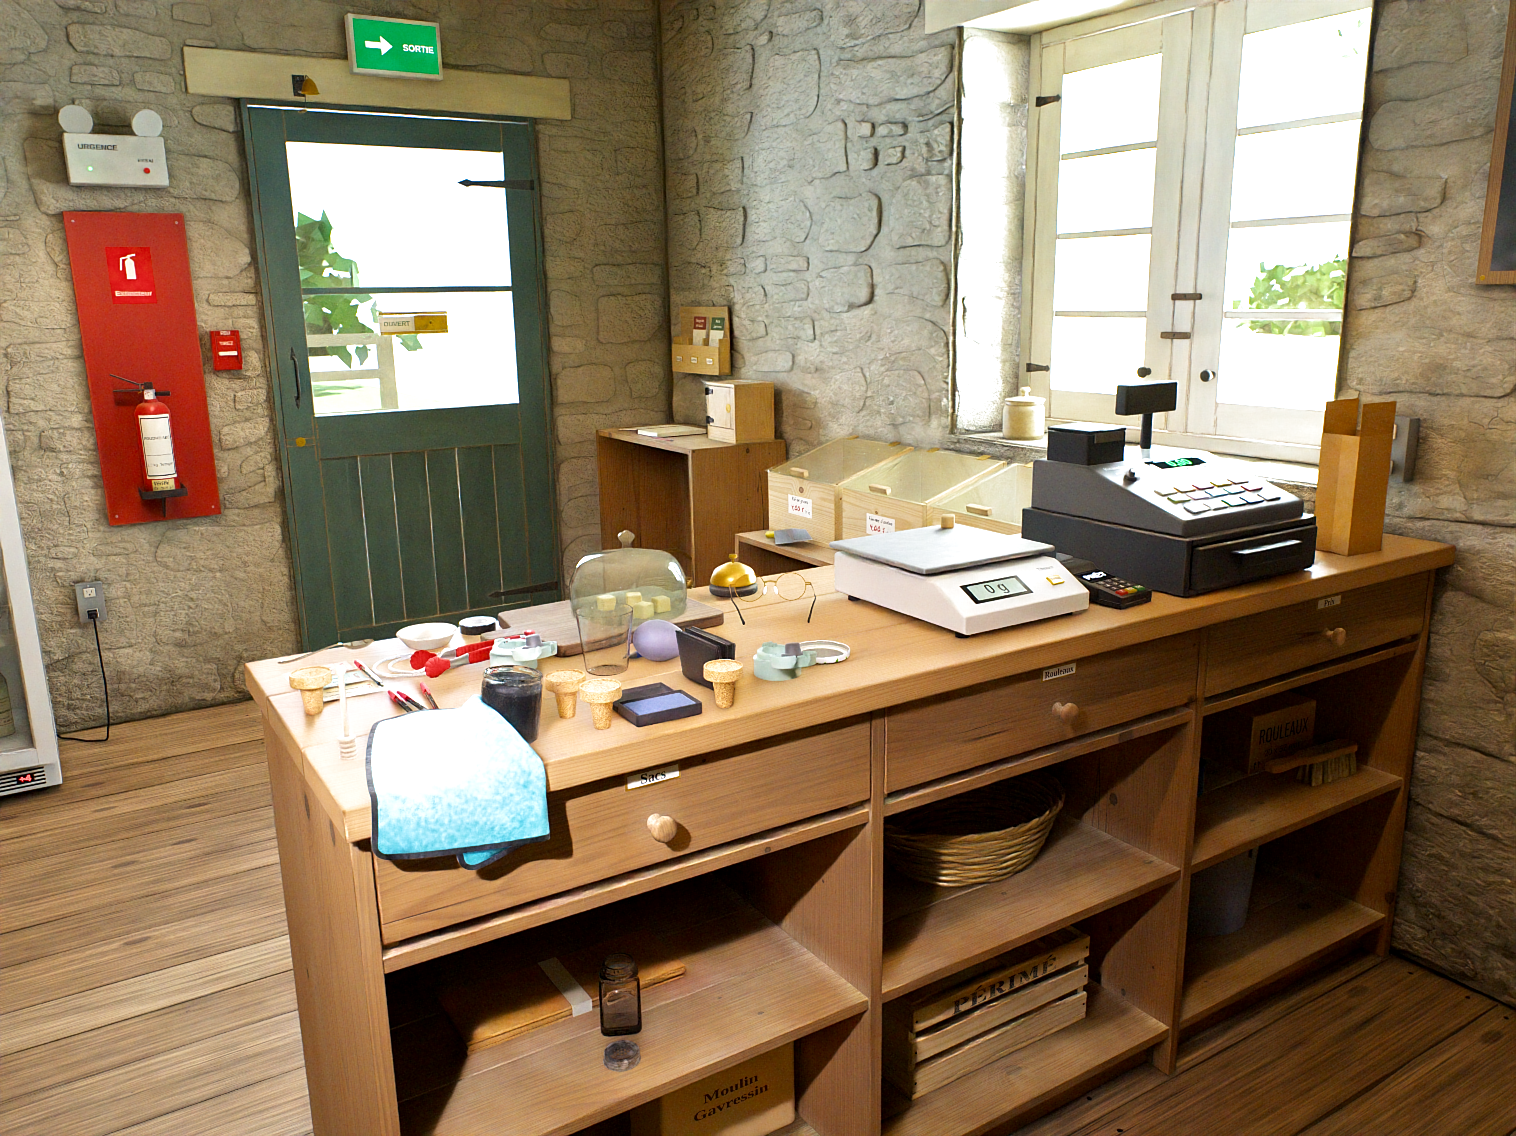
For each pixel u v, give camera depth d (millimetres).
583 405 4811
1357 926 2468
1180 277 3078
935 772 1686
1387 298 2362
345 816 1197
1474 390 2246
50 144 3666
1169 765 2060
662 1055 1585
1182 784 2041
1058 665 1783
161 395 3875
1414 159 2288
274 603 4296
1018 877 2049
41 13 3599
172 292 3903
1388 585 2253
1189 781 2027
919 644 1717
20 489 3804
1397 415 2369
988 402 3587
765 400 4240
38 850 3139
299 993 1738
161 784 3559
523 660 1563
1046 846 2160
